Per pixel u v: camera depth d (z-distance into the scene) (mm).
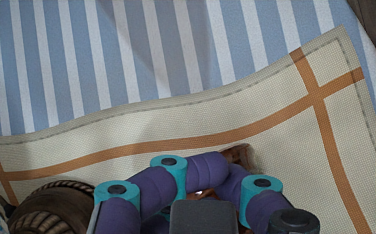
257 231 209
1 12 494
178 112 421
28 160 469
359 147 371
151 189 202
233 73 408
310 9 391
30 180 467
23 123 475
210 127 410
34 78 474
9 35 488
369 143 368
